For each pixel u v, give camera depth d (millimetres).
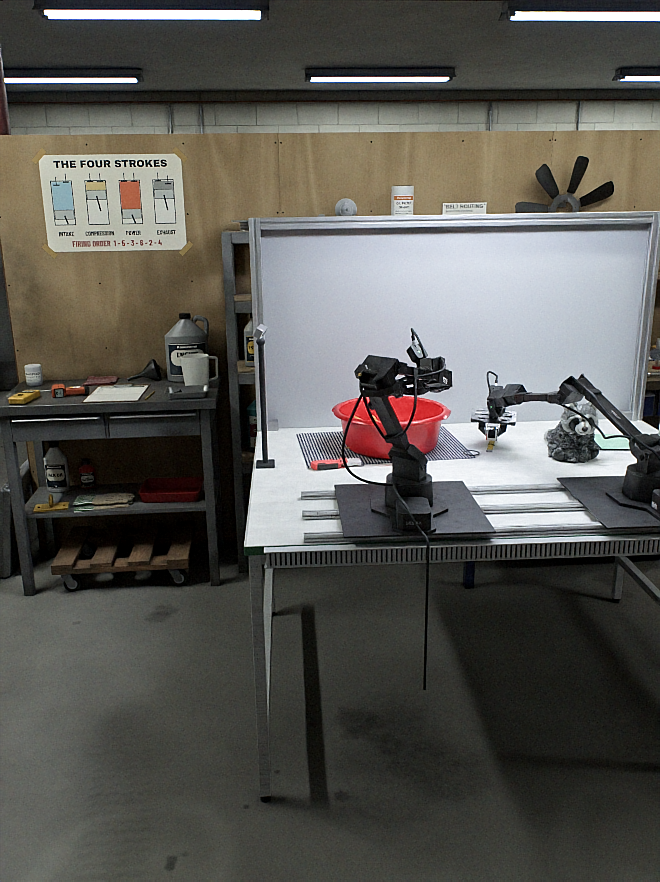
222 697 2648
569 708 2561
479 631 3033
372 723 2502
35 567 3641
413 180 3465
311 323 2873
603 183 3539
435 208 3508
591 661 2823
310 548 1928
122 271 3471
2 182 3324
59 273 3450
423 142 3422
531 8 4379
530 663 2816
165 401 3146
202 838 2054
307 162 3405
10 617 3194
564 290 2885
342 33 5195
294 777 2270
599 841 2025
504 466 2503
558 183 3522
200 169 3376
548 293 2885
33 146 3294
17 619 3177
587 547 1952
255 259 2766
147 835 2067
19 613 3225
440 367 2076
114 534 3634
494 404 2535
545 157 3485
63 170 3330
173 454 3734
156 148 3337
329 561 1928
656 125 8059
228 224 3452
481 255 2833
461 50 5824
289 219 2724
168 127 7669
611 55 6113
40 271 3441
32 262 3427
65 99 7520
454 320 2896
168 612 3214
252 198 3429
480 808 2142
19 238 3394
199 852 2010
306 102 7712
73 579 3384
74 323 3518
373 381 1853
